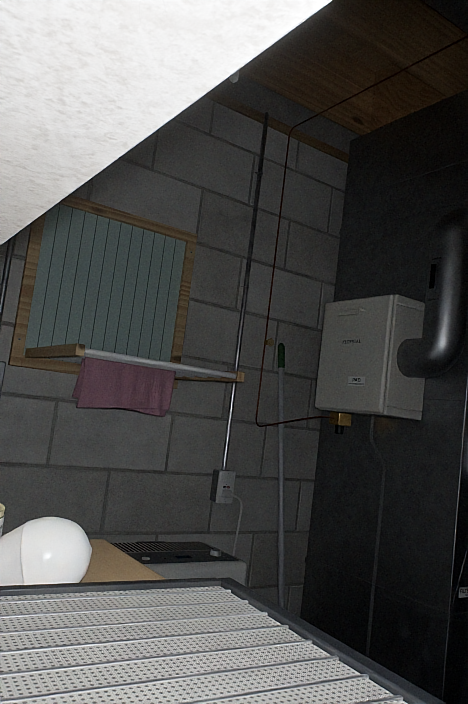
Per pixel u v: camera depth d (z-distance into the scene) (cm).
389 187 219.2
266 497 226.9
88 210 187.8
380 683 26.8
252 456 223.6
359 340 192.4
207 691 24.1
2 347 174.4
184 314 206.3
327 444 224.4
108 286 192.4
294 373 235.9
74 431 185.8
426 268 199.0
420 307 191.4
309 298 241.1
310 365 240.6
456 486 176.6
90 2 15.2
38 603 31.8
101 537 190.0
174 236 204.7
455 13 172.2
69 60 17.9
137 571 54.9
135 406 162.2
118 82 18.8
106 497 191.6
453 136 198.5
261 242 228.1
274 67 209.3
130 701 22.5
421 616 179.3
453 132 198.8
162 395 167.2
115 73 18.3
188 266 207.6
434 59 194.9
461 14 172.3
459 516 175.6
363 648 195.3
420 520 185.1
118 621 30.6
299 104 240.8
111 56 17.4
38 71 18.7
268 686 25.2
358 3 175.7
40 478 179.7
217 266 216.7
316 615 214.9
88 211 188.0
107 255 192.5
